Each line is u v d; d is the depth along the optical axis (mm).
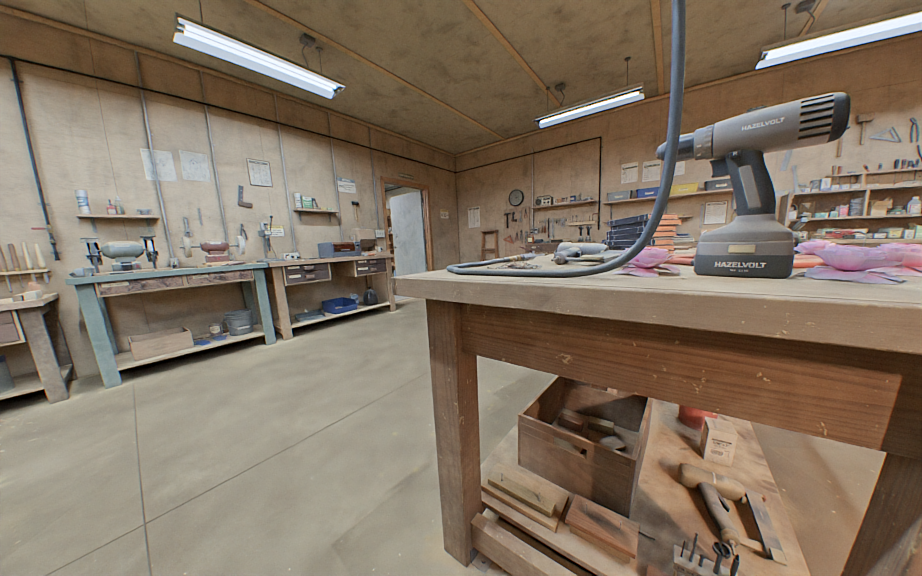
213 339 2590
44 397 1792
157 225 2436
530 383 1783
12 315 1552
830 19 2134
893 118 2386
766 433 1182
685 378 386
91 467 1149
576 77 3121
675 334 385
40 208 1900
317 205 3579
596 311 376
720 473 816
